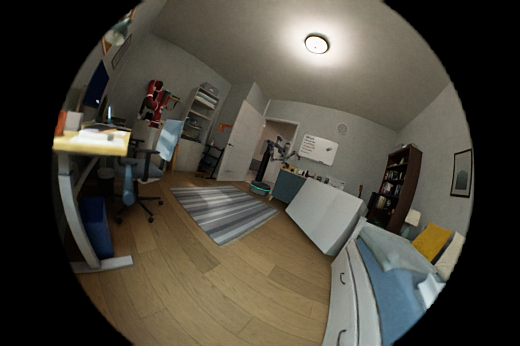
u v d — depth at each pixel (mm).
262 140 5560
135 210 764
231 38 1179
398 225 974
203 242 905
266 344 221
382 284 257
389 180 1453
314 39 847
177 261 597
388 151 1850
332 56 1057
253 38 1151
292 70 1770
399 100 944
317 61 1302
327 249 1124
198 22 709
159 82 1074
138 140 811
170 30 696
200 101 2157
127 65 643
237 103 2767
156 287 331
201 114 2370
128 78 836
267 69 1958
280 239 1377
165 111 1888
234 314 393
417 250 364
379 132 1950
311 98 2509
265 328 333
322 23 561
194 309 333
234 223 1392
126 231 512
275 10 543
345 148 2394
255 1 412
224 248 942
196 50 1473
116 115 987
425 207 570
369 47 540
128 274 265
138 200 775
